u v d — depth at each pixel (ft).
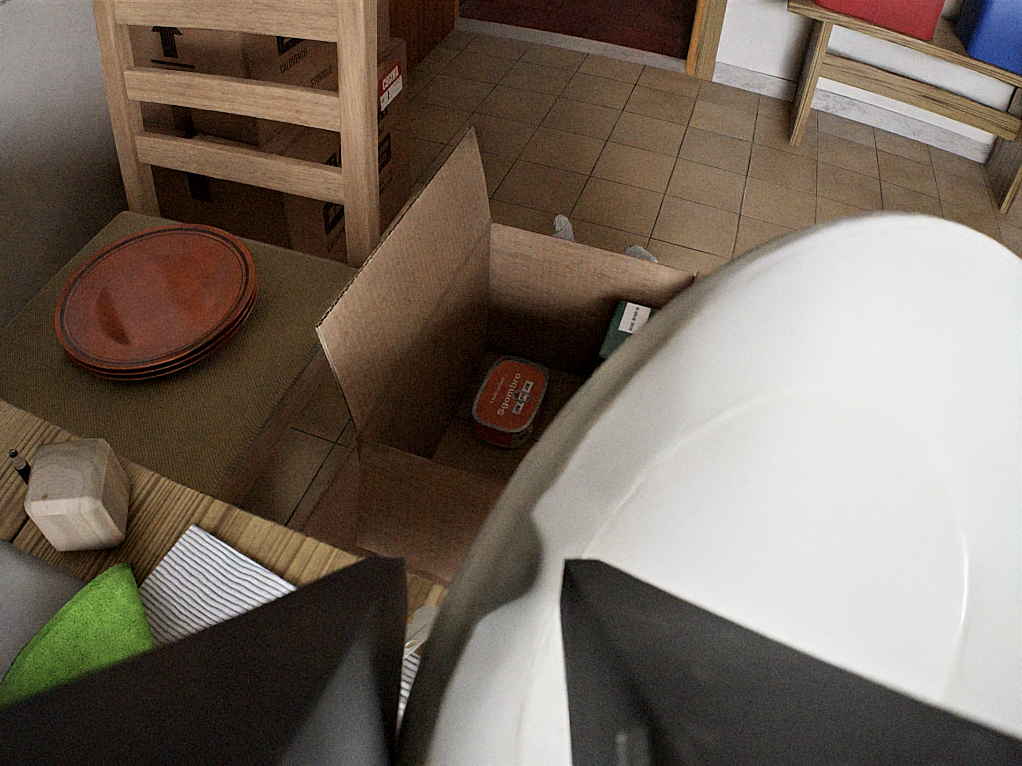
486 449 2.670
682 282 2.440
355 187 2.885
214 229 3.042
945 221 0.396
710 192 6.334
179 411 2.537
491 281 2.720
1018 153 6.264
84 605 1.017
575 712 0.295
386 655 0.285
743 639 0.213
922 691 0.575
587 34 8.555
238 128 3.945
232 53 3.587
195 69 3.750
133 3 2.656
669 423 0.400
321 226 4.684
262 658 0.189
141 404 2.547
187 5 2.599
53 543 1.103
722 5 7.220
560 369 2.919
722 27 7.430
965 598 0.586
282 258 3.117
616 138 6.857
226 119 3.927
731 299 0.344
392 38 5.049
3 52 3.189
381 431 2.052
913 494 0.552
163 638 1.056
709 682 0.176
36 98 3.535
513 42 8.269
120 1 2.666
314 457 4.290
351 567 0.324
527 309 2.757
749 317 0.371
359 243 3.059
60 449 1.111
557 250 2.522
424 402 2.376
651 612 0.251
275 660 0.188
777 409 0.494
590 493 0.360
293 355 2.744
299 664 0.186
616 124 7.042
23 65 3.355
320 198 3.012
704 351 0.363
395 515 1.966
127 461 1.282
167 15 2.652
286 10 2.503
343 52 2.520
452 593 0.302
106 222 4.461
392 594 0.308
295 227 4.364
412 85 7.419
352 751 0.201
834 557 0.520
